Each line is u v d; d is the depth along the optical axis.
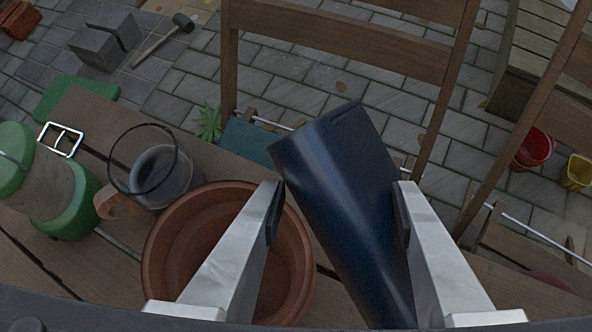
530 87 1.055
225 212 0.350
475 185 1.148
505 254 0.644
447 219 1.130
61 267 0.435
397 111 1.308
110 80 1.532
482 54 1.372
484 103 1.274
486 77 1.325
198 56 1.520
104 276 0.424
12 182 0.318
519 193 1.129
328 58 1.435
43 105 1.488
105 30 1.495
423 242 0.100
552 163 1.156
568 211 1.078
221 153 0.476
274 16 0.665
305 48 1.469
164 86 1.478
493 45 1.387
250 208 0.124
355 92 1.357
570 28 0.455
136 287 0.415
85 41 1.451
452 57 0.571
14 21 1.669
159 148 0.427
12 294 0.054
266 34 0.693
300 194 0.122
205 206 0.345
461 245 1.095
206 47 1.535
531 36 1.070
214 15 1.615
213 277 0.088
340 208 0.116
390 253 0.120
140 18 1.677
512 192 1.134
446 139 1.240
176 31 1.601
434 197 1.167
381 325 0.121
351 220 0.116
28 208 0.359
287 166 0.120
